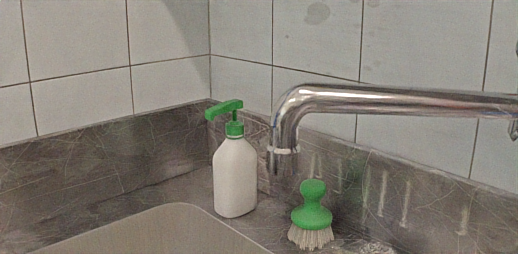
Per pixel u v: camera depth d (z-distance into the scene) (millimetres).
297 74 777
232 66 912
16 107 695
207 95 986
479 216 522
